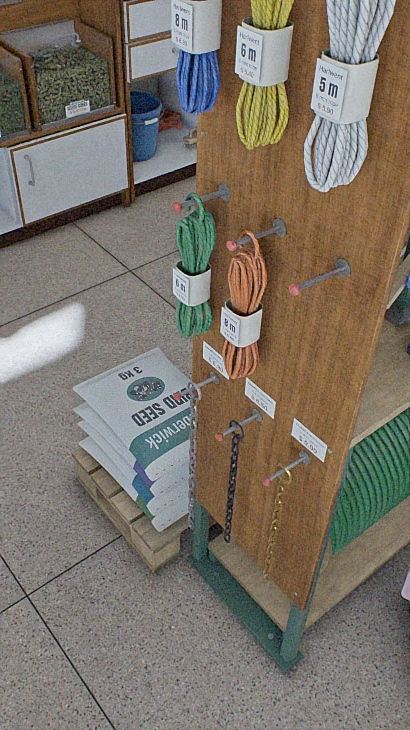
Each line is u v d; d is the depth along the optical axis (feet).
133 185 10.190
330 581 5.695
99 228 9.851
